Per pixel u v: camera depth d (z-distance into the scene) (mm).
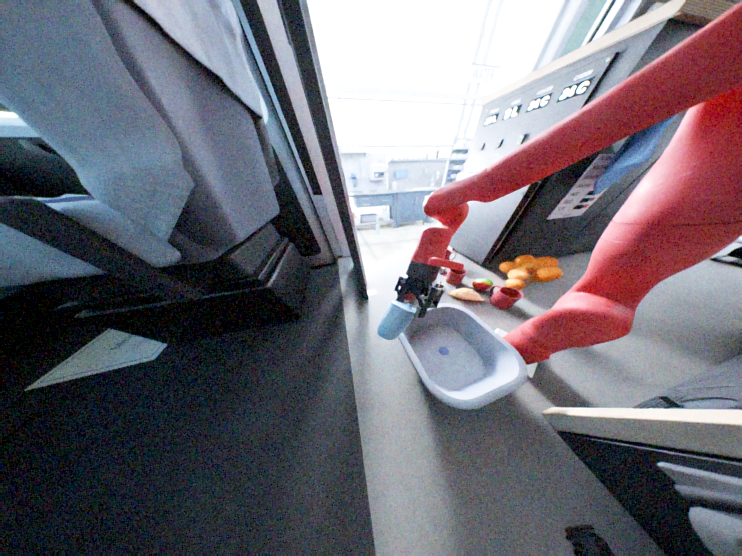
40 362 514
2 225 213
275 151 653
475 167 774
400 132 2857
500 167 228
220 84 317
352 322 607
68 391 437
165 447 337
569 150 183
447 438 333
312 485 288
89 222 231
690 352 465
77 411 397
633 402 372
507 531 245
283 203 801
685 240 174
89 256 241
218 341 557
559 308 299
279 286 518
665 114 141
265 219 494
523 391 398
